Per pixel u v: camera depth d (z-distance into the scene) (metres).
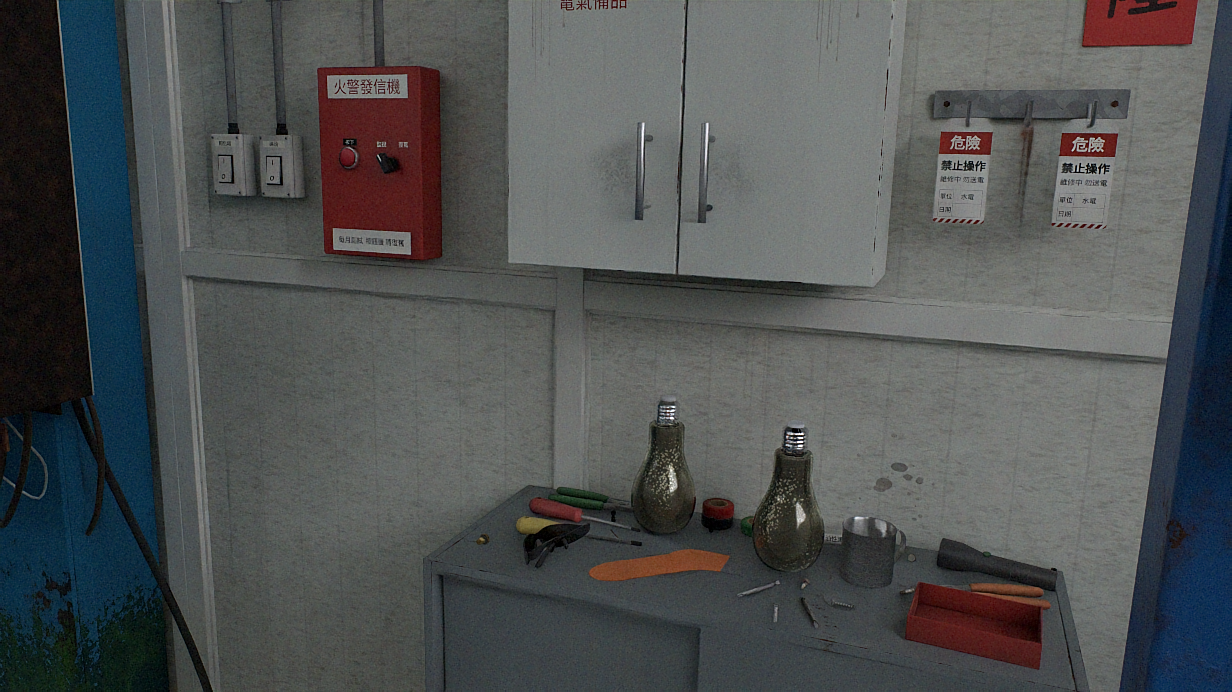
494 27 1.605
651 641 1.297
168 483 2.060
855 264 1.234
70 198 1.639
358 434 1.870
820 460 1.529
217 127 1.863
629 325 1.611
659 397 1.614
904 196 1.408
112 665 2.018
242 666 2.108
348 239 1.682
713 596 1.285
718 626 1.225
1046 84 1.312
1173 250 1.291
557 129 1.356
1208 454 0.273
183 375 1.986
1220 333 0.266
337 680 2.009
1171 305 1.304
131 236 1.963
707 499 1.554
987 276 1.385
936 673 1.129
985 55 1.334
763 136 1.249
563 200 1.372
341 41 1.722
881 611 1.253
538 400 1.704
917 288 1.425
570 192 1.366
